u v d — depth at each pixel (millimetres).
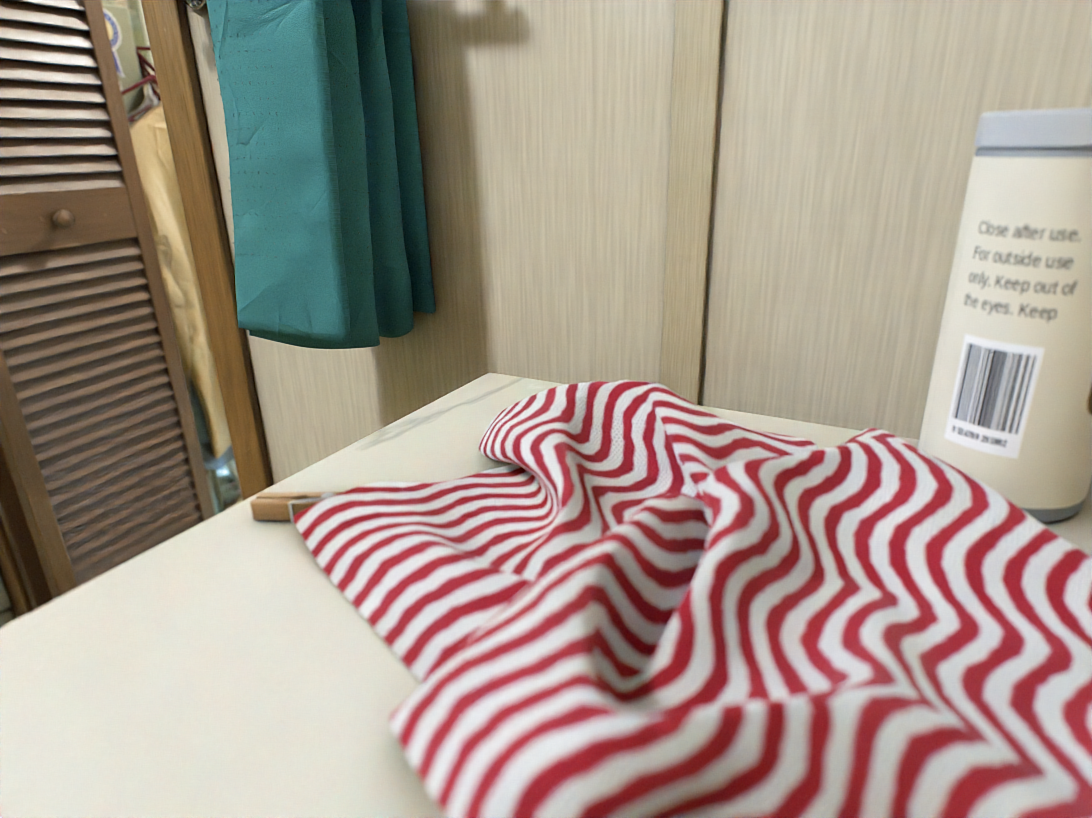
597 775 167
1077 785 195
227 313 810
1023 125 286
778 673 240
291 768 209
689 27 481
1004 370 313
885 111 448
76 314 1304
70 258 1286
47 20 1200
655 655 236
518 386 532
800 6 451
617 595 248
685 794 174
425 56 592
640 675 235
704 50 481
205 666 251
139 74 1499
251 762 212
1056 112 276
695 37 481
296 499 350
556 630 210
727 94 489
